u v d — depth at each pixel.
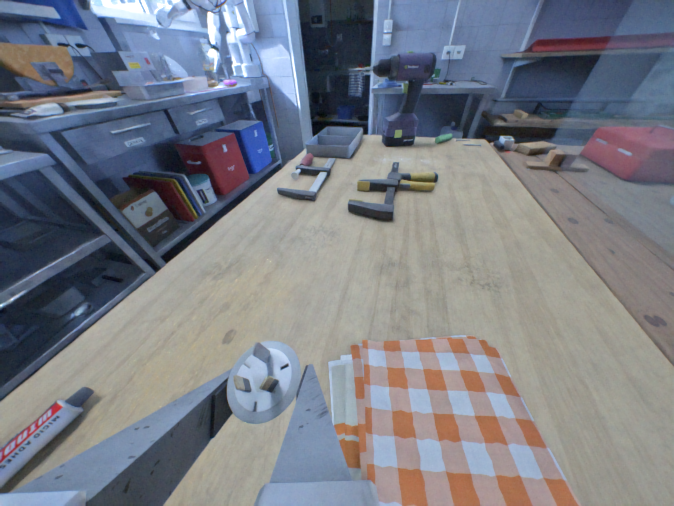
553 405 0.204
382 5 1.853
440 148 0.772
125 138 1.052
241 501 0.164
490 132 2.220
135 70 1.306
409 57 0.636
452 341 0.244
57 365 0.241
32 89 1.017
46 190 1.276
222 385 0.110
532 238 0.387
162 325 0.275
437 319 0.272
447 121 2.297
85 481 0.057
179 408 0.089
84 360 0.245
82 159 0.926
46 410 0.192
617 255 0.391
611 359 0.233
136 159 1.682
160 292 0.314
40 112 0.817
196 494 0.167
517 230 0.405
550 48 1.487
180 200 1.406
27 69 0.991
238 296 0.306
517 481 0.159
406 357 0.228
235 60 1.967
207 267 0.350
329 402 0.209
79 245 0.982
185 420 0.084
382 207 0.432
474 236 0.395
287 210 0.478
